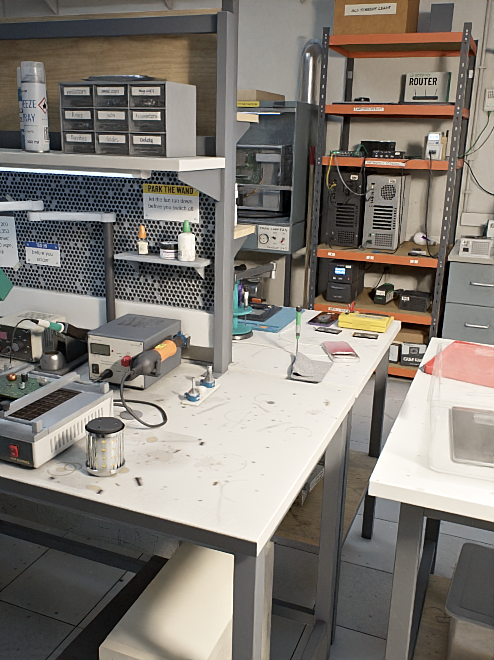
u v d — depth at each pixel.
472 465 1.152
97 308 1.712
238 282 1.887
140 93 1.338
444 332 3.527
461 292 3.440
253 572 1.009
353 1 3.379
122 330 1.521
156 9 4.349
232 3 1.434
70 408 1.221
